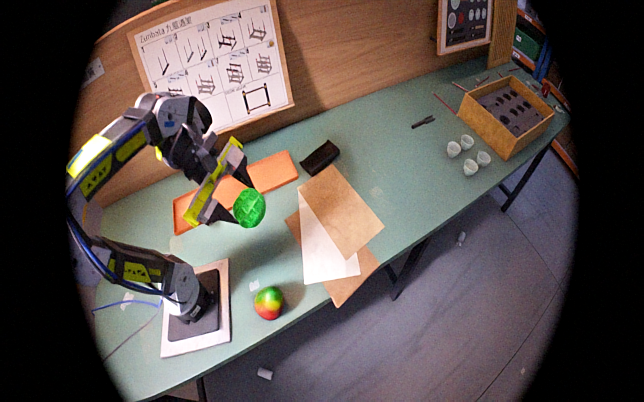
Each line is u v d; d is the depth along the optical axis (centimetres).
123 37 54.9
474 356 120.3
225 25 66.0
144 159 78.6
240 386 116.8
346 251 69.0
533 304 132.0
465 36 107.8
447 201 78.3
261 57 74.1
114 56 56.1
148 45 58.8
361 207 77.6
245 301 62.2
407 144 93.7
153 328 57.8
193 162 44.1
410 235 71.8
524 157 89.3
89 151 29.0
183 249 70.7
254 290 63.8
